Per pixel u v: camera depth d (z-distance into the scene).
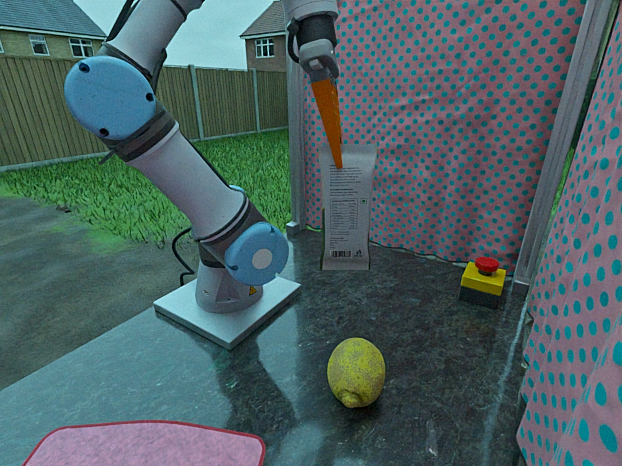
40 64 5.608
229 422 0.414
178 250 2.754
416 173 0.771
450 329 0.571
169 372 0.488
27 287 2.284
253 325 0.565
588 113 0.477
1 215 3.642
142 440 0.391
